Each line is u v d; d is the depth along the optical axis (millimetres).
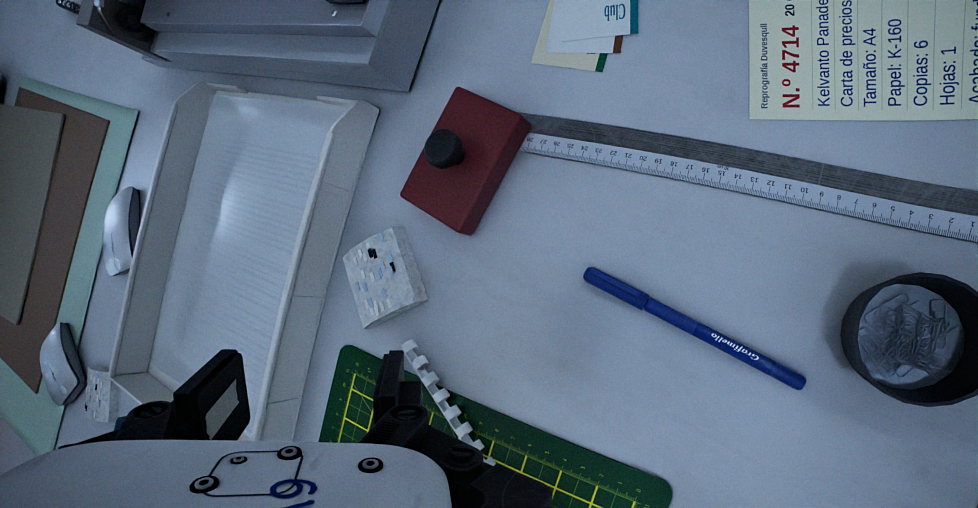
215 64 435
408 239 367
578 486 302
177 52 422
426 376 336
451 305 348
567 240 320
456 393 341
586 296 312
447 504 94
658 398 290
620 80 314
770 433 264
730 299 279
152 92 535
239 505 79
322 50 340
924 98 244
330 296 392
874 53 255
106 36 433
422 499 90
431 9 361
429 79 372
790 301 265
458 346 344
